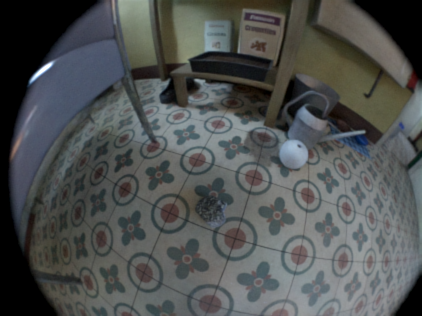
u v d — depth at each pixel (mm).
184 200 400
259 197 414
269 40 398
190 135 529
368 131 602
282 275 301
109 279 250
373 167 517
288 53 284
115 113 635
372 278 236
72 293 157
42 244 193
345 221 373
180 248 332
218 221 327
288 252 334
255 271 310
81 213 338
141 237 335
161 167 452
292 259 323
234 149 501
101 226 331
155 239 338
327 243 340
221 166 463
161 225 359
